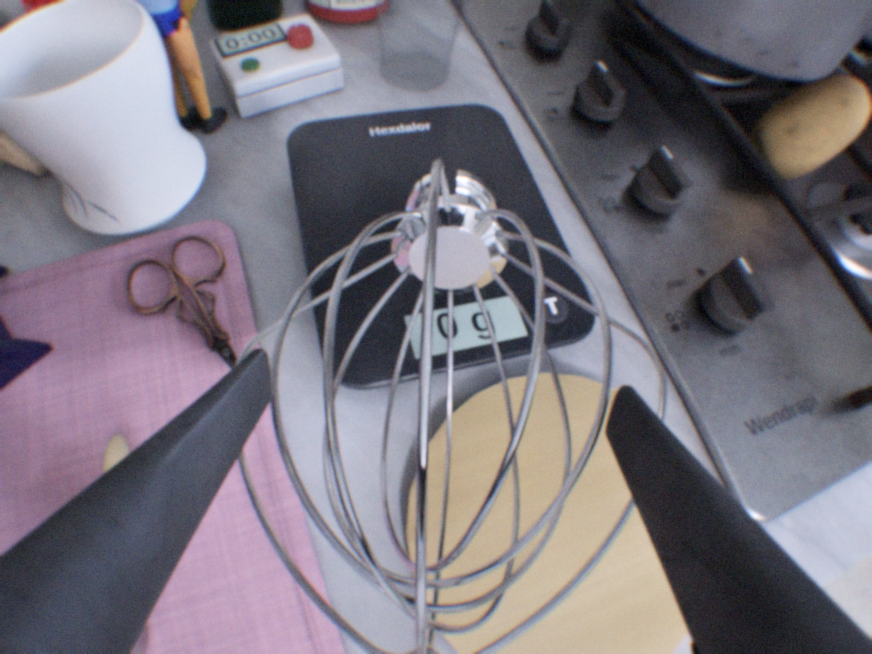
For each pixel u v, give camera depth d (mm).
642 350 266
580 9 411
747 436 241
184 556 192
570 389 238
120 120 190
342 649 184
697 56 392
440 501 208
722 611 53
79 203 227
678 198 284
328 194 268
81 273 245
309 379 238
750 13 288
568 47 378
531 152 326
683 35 326
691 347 261
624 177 315
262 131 310
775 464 235
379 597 198
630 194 308
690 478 68
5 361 203
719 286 262
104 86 174
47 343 222
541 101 341
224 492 206
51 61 209
